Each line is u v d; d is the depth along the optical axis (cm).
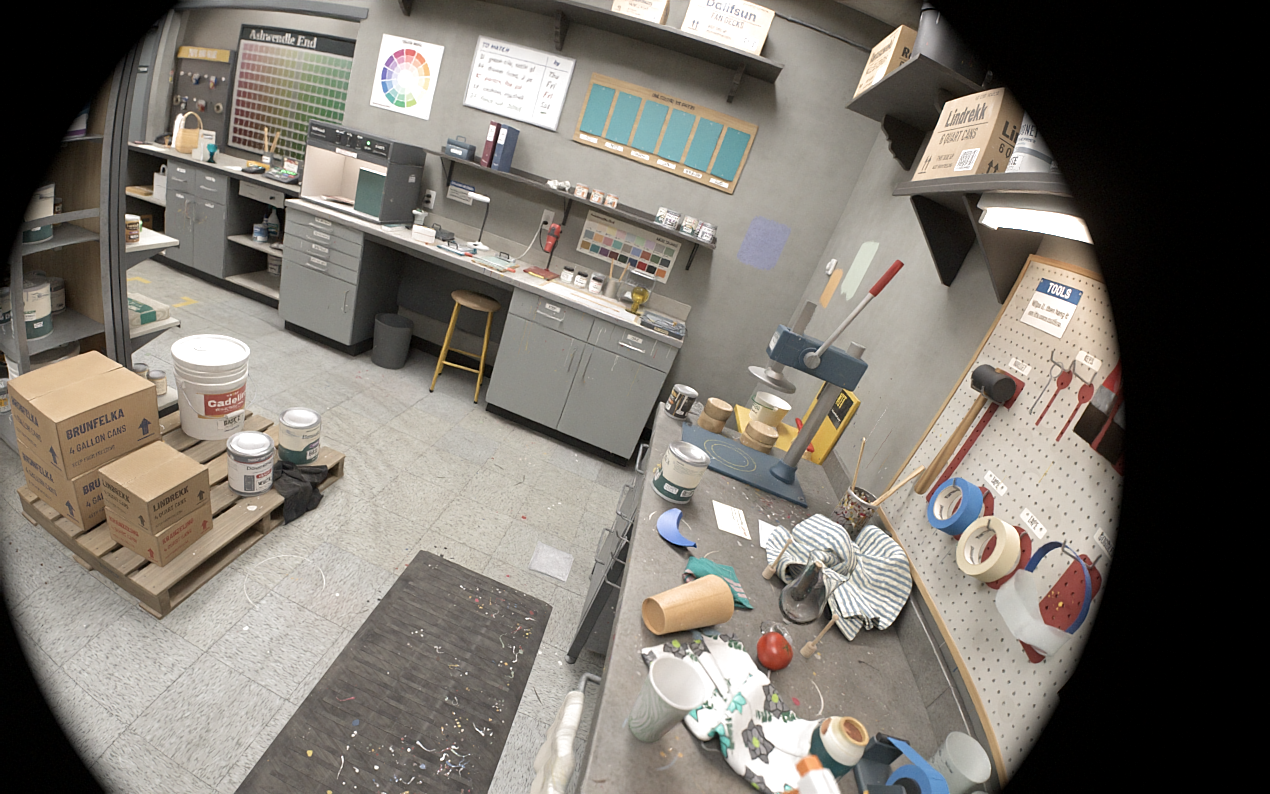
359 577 182.7
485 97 294.9
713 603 84.2
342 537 196.8
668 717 61.7
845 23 230.8
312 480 202.2
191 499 148.4
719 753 67.3
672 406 171.7
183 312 318.2
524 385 303.8
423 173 324.8
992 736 65.7
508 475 269.9
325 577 177.7
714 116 268.1
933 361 132.8
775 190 276.5
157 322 197.8
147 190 363.7
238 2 301.2
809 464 174.3
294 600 165.2
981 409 98.6
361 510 213.2
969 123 102.7
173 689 125.8
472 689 156.9
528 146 301.7
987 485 92.3
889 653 96.5
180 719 119.8
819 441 189.1
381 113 314.9
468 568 203.3
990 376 94.7
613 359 282.6
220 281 370.9
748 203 283.2
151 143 358.6
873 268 200.0
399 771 128.2
